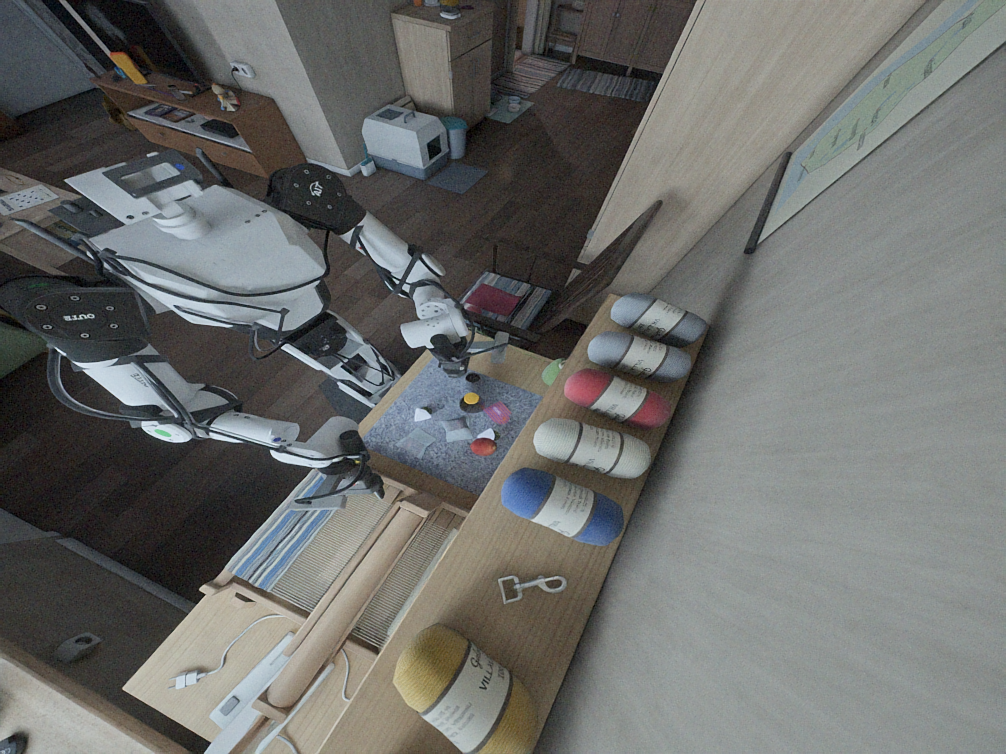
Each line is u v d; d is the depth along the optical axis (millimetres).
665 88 879
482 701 311
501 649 384
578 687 346
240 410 704
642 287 1603
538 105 3366
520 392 1092
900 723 142
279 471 1615
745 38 745
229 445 1661
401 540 621
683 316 532
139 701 921
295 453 590
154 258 470
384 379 1184
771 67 771
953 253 254
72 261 2160
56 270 1941
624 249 936
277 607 747
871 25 666
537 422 515
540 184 2762
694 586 288
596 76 3708
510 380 1112
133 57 2174
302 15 1828
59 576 1226
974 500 163
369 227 669
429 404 1058
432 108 2729
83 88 3070
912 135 397
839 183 494
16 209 1754
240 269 515
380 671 370
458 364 769
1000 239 228
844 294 338
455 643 345
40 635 988
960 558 155
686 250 1316
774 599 221
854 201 426
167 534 1470
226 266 504
